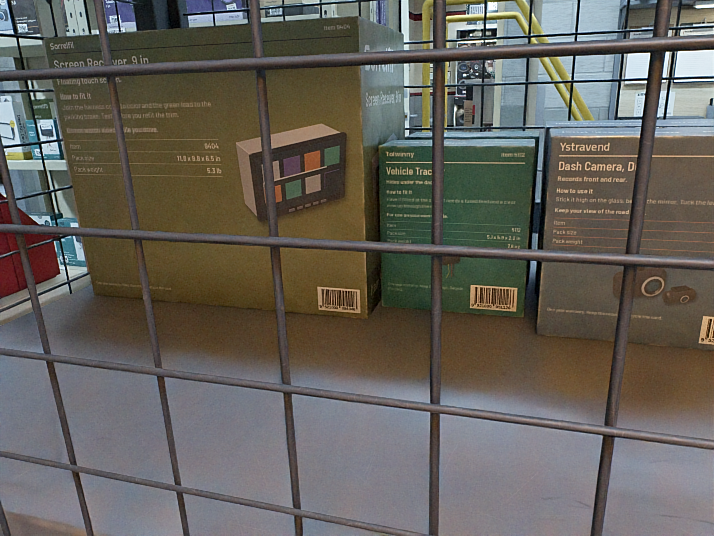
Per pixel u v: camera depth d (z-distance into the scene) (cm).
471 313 50.5
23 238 19.8
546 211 42.4
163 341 46.8
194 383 39.9
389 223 49.9
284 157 47.3
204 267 53.2
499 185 46.2
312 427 34.2
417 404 16.9
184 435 33.9
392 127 54.6
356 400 17.4
